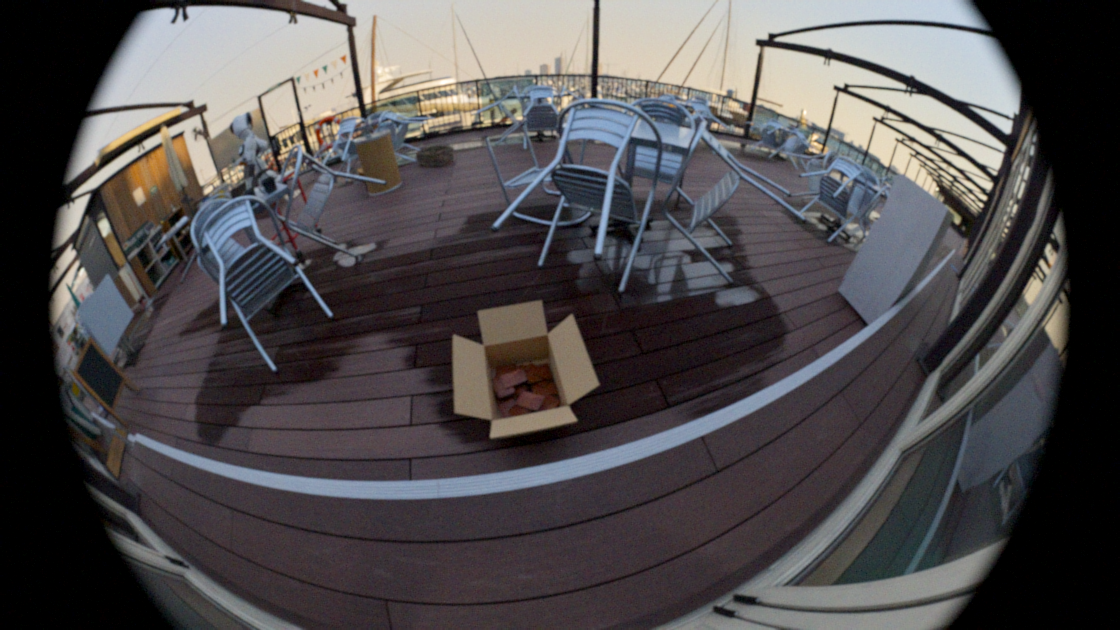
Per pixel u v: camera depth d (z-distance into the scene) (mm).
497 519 530
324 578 320
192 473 325
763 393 741
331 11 1868
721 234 1833
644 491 577
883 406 606
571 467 627
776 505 489
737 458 609
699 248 1508
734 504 519
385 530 469
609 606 374
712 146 1199
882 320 931
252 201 967
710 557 431
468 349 961
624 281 1468
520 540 496
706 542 475
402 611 320
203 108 1846
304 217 1498
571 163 1555
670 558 447
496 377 1054
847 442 559
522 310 1063
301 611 211
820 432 611
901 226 876
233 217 791
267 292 1121
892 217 931
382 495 533
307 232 1413
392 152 2545
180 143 1712
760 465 582
